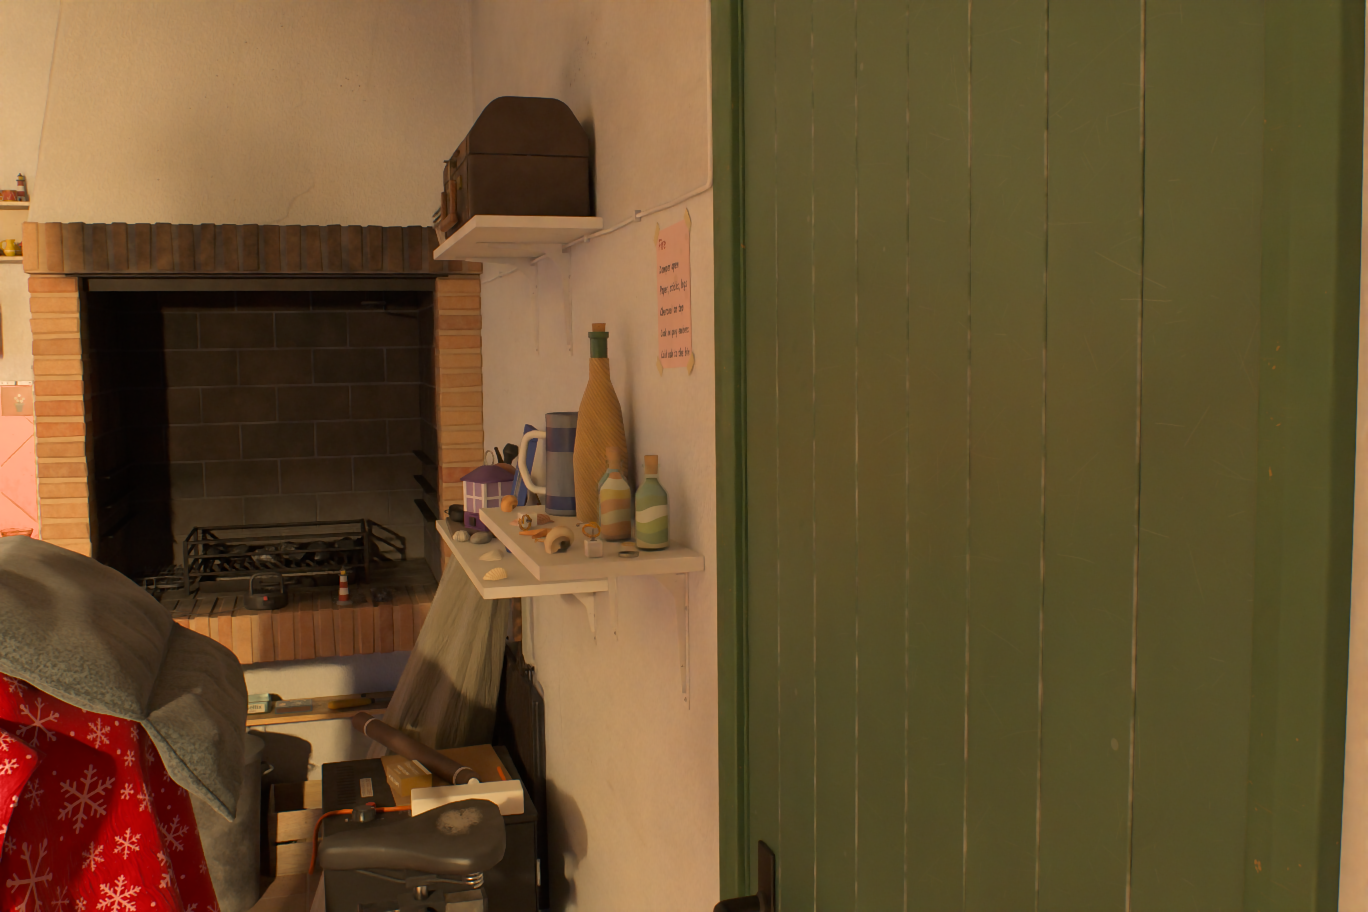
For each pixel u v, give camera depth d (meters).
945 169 0.883
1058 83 0.745
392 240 3.237
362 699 3.917
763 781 1.298
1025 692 0.803
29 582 1.640
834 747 1.112
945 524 0.900
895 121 0.956
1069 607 0.753
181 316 3.765
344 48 3.291
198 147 3.169
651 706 1.732
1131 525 0.692
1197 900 0.646
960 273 0.867
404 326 3.959
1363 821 0.536
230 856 3.442
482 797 2.264
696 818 1.536
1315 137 0.533
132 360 3.735
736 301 1.312
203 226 3.103
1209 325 0.625
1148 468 0.676
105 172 3.098
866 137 1.007
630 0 1.717
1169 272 0.653
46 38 3.666
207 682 1.720
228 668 1.909
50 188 3.057
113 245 3.047
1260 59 0.584
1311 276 0.538
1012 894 0.825
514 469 2.590
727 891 1.379
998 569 0.831
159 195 3.130
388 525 3.991
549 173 1.929
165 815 1.770
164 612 1.902
